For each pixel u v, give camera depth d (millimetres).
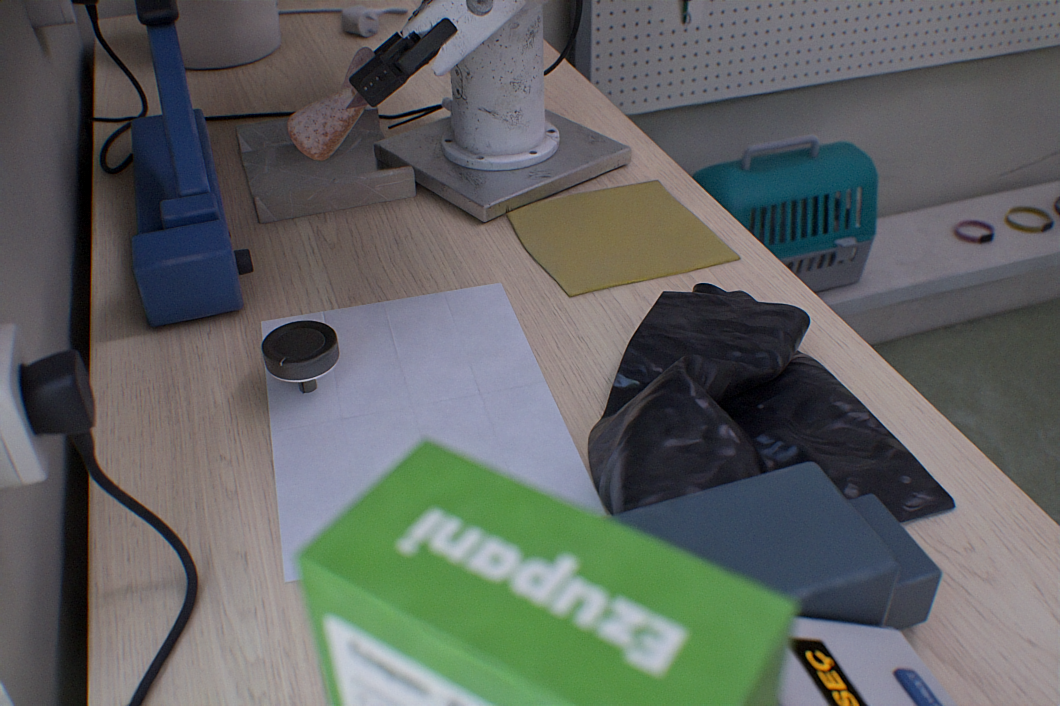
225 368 808
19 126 906
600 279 894
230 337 842
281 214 998
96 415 764
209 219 872
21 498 639
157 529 607
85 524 815
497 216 988
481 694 240
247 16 1319
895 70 2069
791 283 888
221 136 1169
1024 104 2282
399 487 278
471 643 235
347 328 848
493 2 757
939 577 555
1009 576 616
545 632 237
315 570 256
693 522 544
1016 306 2244
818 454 700
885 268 2137
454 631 238
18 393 499
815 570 515
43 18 1099
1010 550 633
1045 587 609
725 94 1967
